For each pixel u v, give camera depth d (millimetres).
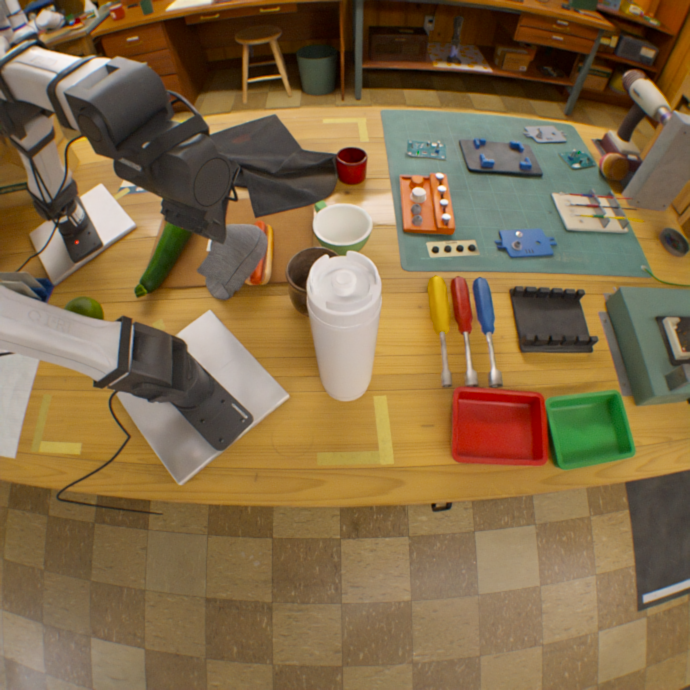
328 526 1307
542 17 1736
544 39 1870
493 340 611
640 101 660
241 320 633
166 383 451
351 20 2367
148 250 704
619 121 2409
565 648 1070
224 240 547
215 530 1298
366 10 2292
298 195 735
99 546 1255
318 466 532
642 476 506
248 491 517
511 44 2459
